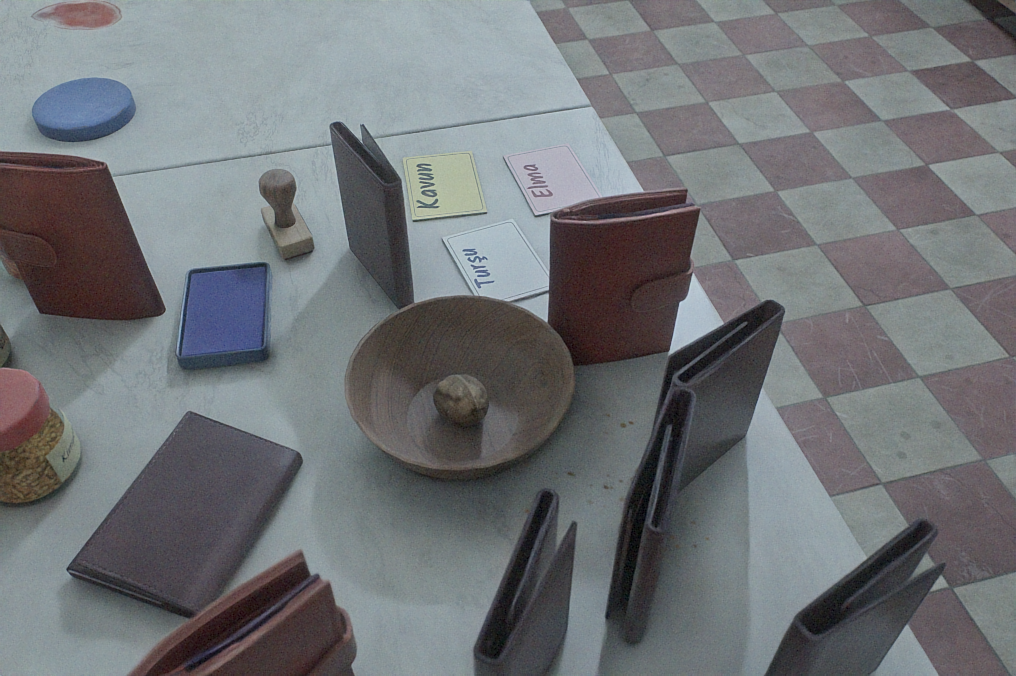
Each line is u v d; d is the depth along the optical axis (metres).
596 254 0.534
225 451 0.537
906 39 2.624
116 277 0.612
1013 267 1.943
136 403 0.587
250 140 0.794
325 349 0.620
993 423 1.651
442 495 0.538
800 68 2.516
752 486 0.543
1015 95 2.417
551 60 0.889
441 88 0.853
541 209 0.723
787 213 2.073
